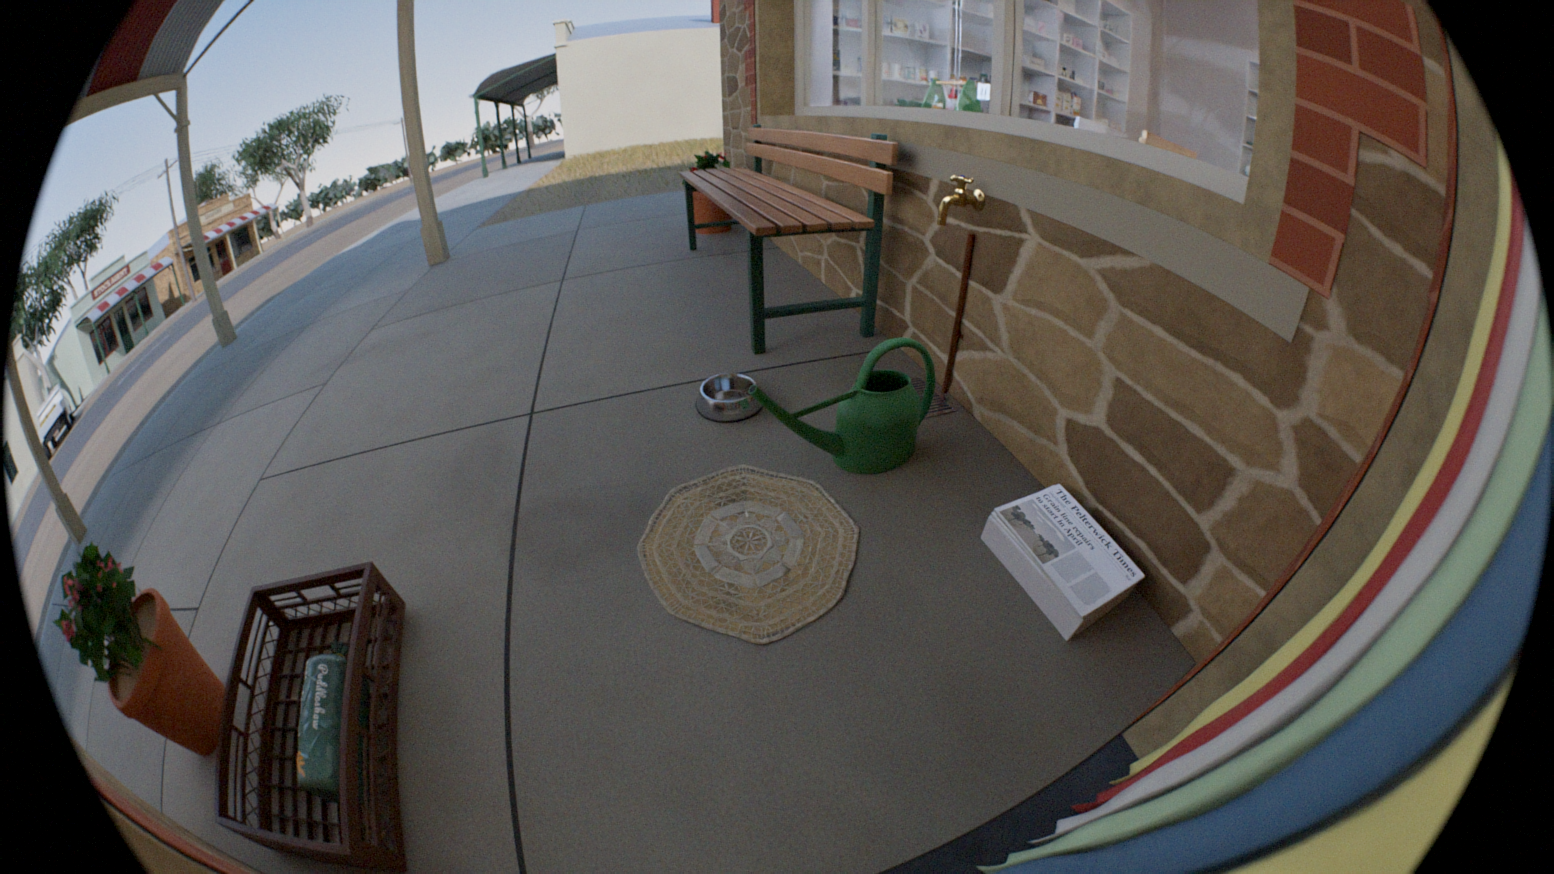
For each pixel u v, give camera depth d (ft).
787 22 6.928
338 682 1.615
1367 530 0.673
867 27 5.039
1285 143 1.055
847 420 3.397
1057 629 2.429
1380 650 0.251
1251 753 0.480
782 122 7.020
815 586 2.813
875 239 4.781
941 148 3.681
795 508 3.344
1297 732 0.377
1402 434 0.534
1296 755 0.306
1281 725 0.484
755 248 4.464
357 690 1.580
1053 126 3.103
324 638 2.118
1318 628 0.734
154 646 0.781
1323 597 0.833
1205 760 0.759
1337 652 0.442
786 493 3.465
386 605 2.212
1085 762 1.744
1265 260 1.415
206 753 0.931
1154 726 1.605
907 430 3.481
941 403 4.368
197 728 0.924
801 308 5.001
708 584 2.827
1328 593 0.813
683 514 3.300
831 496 3.417
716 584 2.828
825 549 3.038
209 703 1.156
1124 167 2.088
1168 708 1.536
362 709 1.697
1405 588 0.288
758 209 4.709
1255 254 1.463
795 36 7.085
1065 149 2.464
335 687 1.574
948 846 1.532
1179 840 0.417
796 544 3.083
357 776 1.229
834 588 2.785
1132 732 1.746
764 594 2.771
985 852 1.474
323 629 2.145
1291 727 0.401
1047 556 2.577
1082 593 2.333
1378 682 0.224
